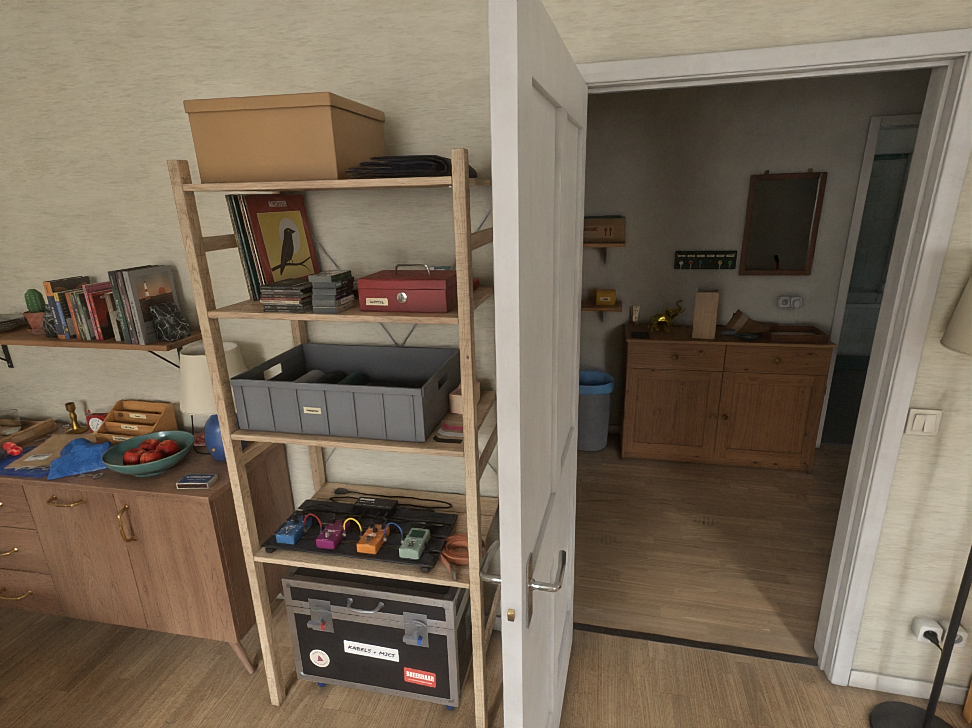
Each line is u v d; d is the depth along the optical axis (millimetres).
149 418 2213
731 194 3425
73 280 2075
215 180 1453
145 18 1813
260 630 1874
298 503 2312
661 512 3072
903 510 1774
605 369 3947
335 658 1888
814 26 1438
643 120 3403
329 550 1745
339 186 1332
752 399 3367
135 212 2046
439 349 1871
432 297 1420
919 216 1552
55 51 1917
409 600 1735
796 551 2724
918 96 3082
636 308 3705
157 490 1848
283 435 1623
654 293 3709
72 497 1944
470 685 2030
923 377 1640
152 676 2118
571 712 1917
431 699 1847
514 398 884
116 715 1967
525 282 871
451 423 1674
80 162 2031
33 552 2079
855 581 1871
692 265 3586
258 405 1623
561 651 1871
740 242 3498
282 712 1950
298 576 1833
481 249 1806
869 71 1479
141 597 2030
